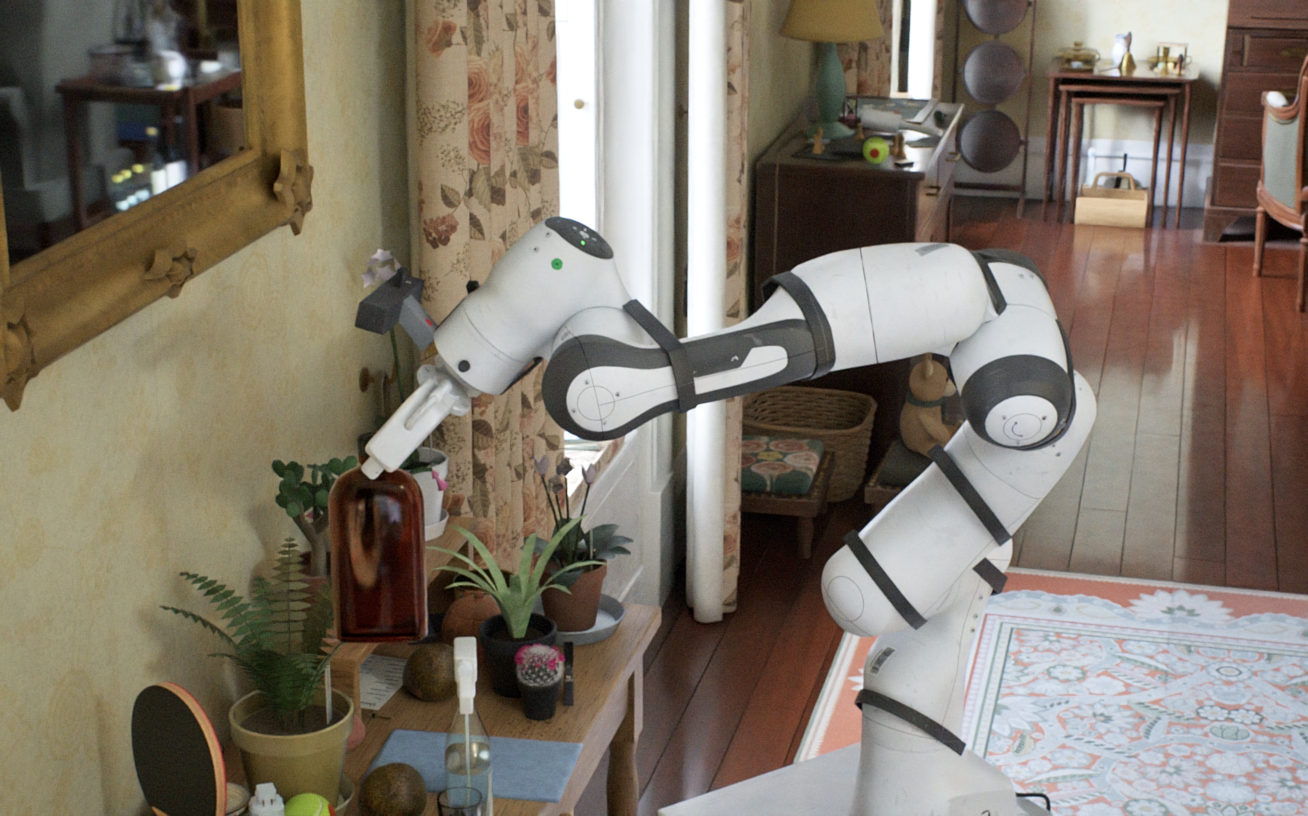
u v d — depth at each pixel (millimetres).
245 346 2771
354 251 3112
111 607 2471
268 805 2436
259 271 2795
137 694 2553
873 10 6005
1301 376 6716
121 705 2515
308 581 2737
